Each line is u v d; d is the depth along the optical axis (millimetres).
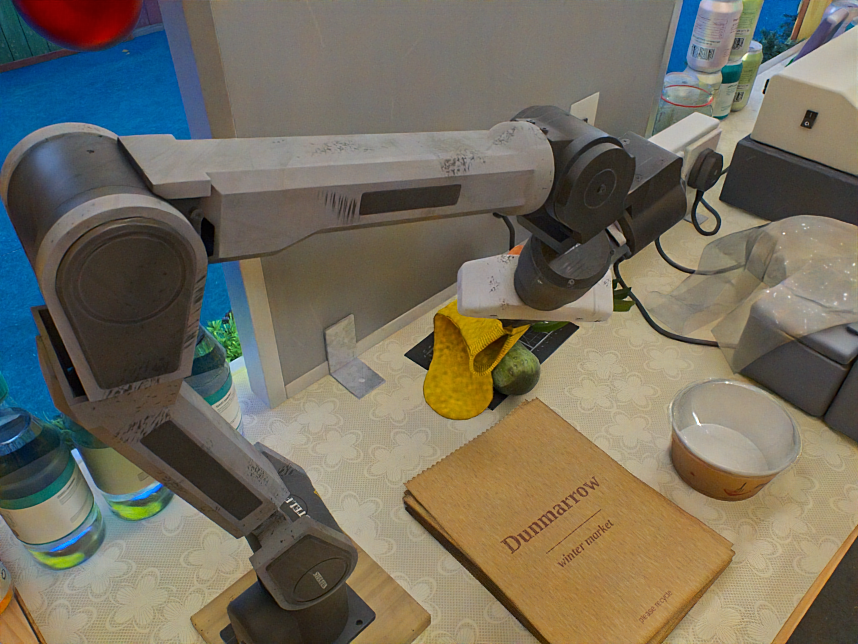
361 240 747
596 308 582
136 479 631
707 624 600
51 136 298
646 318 887
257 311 690
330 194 328
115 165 288
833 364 719
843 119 930
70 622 601
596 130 423
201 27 514
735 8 1121
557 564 613
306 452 734
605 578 603
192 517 676
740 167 1045
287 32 566
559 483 676
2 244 2735
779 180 1012
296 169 318
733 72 1234
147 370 302
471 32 712
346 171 332
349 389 796
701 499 693
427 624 591
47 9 435
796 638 1598
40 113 3589
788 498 694
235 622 522
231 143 325
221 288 2535
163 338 298
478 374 732
